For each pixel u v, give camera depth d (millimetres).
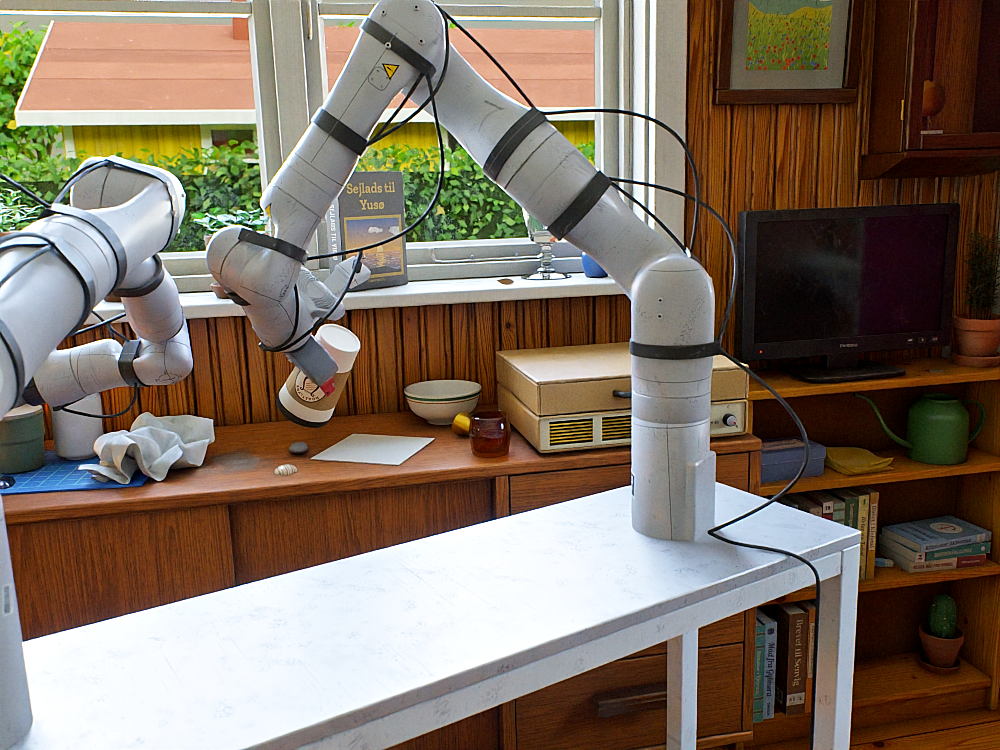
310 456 1434
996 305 1962
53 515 1236
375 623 883
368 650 832
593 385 1387
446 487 1388
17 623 714
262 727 717
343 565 1023
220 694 766
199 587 1313
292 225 1019
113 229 885
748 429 1717
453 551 1053
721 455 1449
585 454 1400
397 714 762
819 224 1731
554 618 882
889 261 1780
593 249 1075
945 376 1784
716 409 1445
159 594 1302
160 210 982
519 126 1013
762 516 1134
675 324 1013
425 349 1719
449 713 792
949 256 1803
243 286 1021
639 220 1073
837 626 1087
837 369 1811
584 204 1024
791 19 1732
